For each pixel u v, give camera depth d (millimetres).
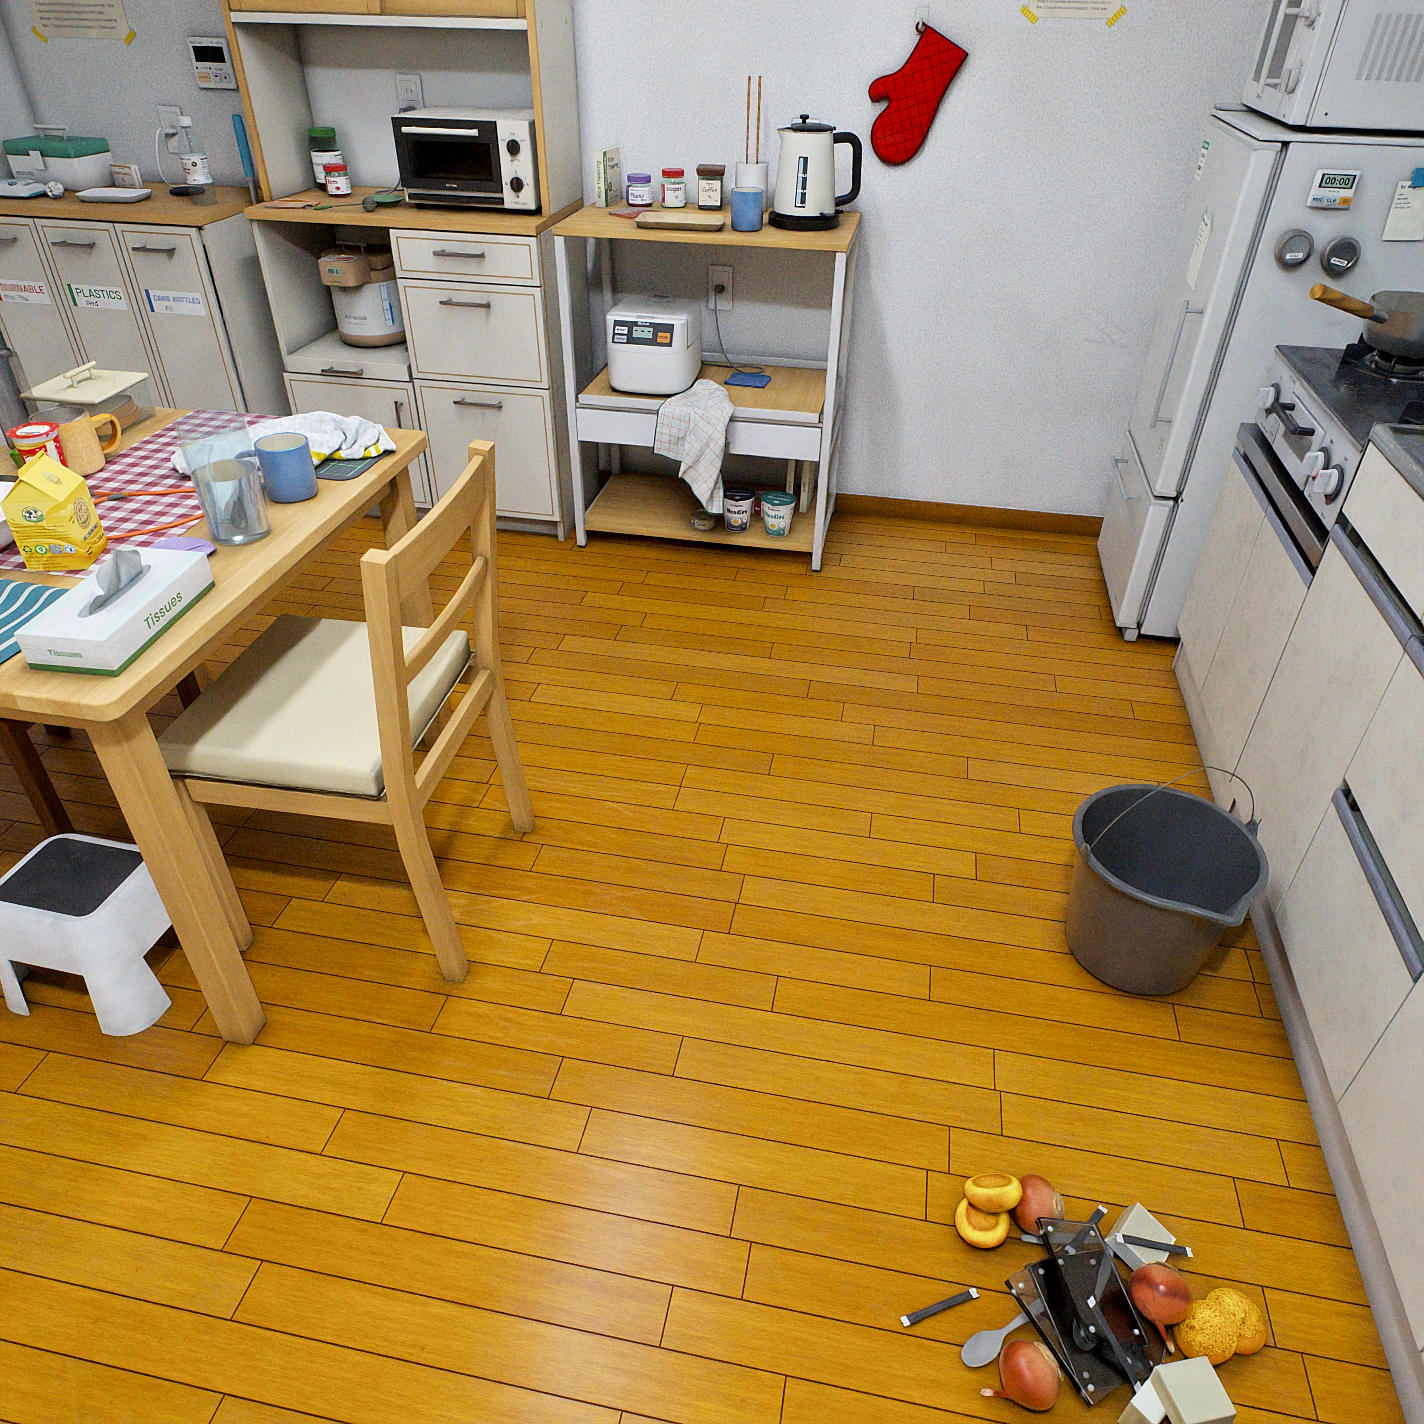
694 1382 1246
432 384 2836
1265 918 1812
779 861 1979
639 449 3281
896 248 2793
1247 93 2255
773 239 2441
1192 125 2506
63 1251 1361
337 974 1742
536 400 2804
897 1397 1236
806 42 2558
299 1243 1374
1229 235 2079
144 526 1548
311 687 1645
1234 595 2110
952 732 2326
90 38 2875
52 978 1726
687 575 2913
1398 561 1451
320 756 1502
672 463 3288
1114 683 2498
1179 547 2473
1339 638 1605
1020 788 2169
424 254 2630
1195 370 2236
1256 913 1855
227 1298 1316
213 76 2852
